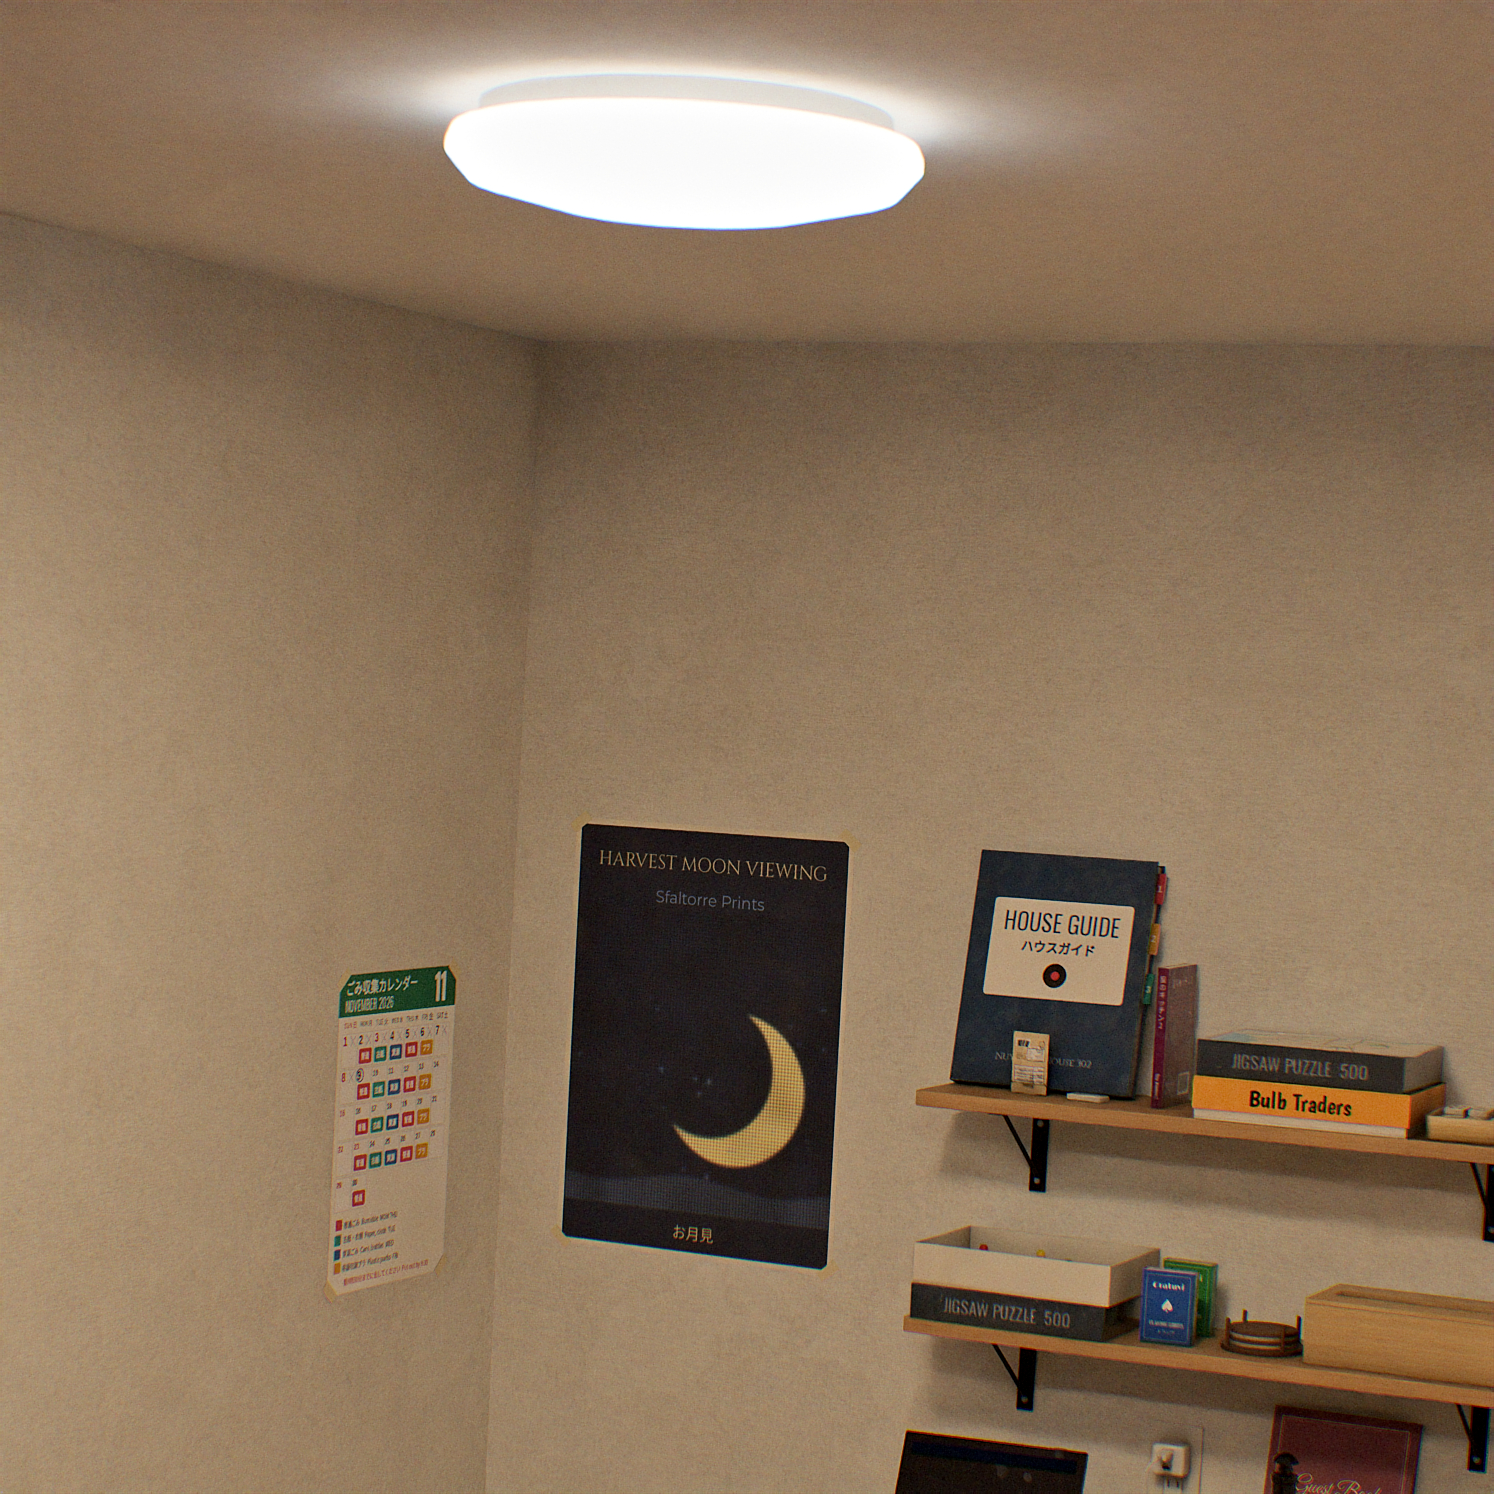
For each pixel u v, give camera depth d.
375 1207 4.500
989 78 2.606
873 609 4.567
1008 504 4.486
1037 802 4.465
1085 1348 4.225
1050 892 4.413
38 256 3.742
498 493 4.697
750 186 2.715
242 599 4.145
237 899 4.170
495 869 4.746
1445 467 4.238
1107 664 4.426
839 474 4.590
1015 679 4.480
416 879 4.554
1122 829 4.415
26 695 3.768
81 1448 3.929
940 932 4.522
